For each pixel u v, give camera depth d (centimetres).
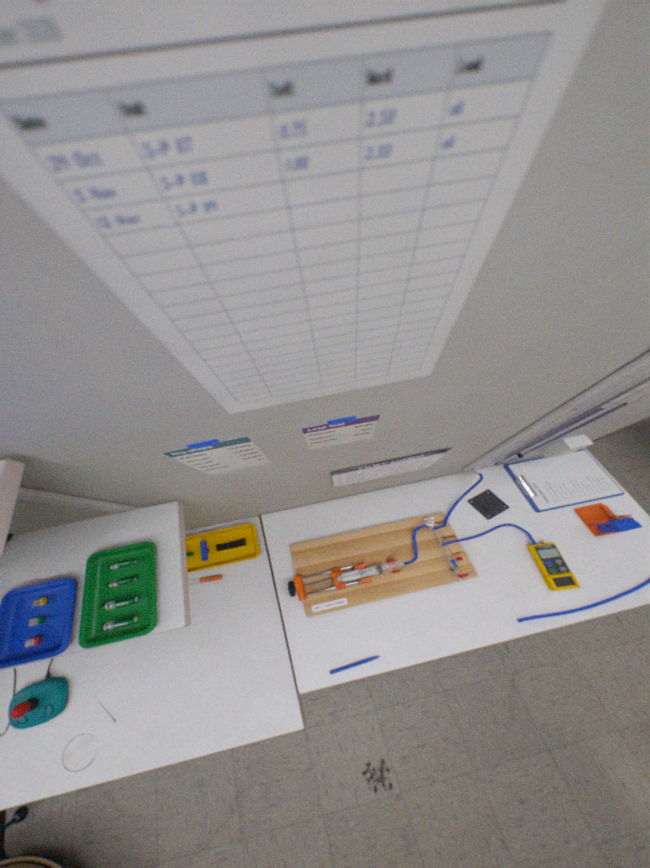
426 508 99.3
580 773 114.1
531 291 22.6
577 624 139.2
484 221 16.3
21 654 43.4
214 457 41.3
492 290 21.6
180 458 39.0
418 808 111.1
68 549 51.6
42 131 9.8
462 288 20.7
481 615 82.7
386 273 18.1
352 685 130.8
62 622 45.5
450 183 14.0
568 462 105.7
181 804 114.0
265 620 85.7
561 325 28.0
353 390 31.5
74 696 78.3
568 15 9.9
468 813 109.9
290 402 31.1
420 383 33.3
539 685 128.2
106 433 29.2
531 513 97.1
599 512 95.8
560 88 11.6
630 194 16.6
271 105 10.4
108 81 9.2
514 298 22.9
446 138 12.4
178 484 49.7
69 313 16.3
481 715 123.9
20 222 12.0
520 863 103.4
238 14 8.5
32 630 45.0
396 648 79.5
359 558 90.3
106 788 117.1
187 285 16.1
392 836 107.8
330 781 115.7
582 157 14.2
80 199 11.7
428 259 17.8
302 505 102.0
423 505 99.9
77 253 13.5
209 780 117.1
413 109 11.3
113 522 53.8
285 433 38.7
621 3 9.9
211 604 88.4
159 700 77.2
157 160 11.1
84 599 45.9
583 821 107.8
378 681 131.1
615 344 34.4
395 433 48.4
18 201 11.4
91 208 12.1
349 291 18.9
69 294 15.3
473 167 13.6
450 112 11.6
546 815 108.9
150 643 83.9
